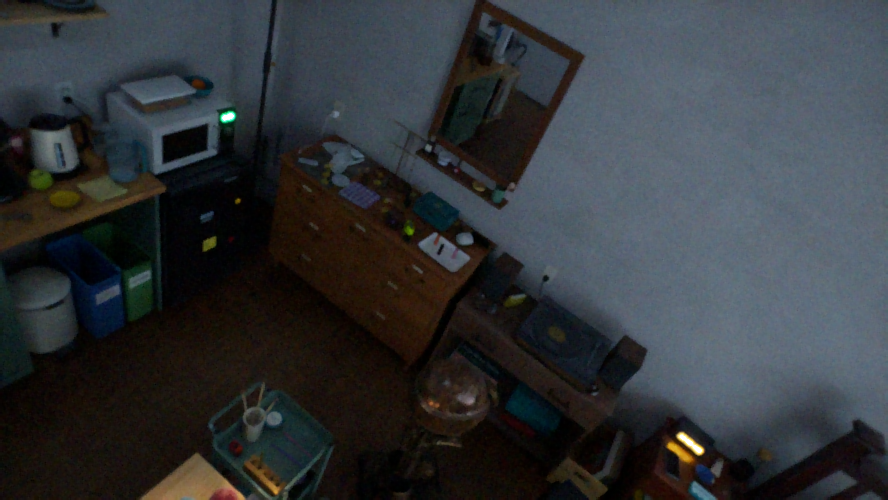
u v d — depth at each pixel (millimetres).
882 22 1651
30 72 2030
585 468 2823
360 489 2439
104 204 2041
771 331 2253
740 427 2531
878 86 1723
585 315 2724
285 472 1731
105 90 2329
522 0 2203
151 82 2283
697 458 2517
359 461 2540
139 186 2175
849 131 1814
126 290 2525
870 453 2067
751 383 2404
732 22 1855
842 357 2147
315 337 3007
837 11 1696
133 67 2375
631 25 2028
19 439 2142
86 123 2308
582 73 2203
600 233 2477
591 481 2660
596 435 2984
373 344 3111
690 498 2329
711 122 2027
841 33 1714
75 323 2474
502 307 2690
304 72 3020
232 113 2493
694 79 1994
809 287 2098
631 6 2000
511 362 2597
